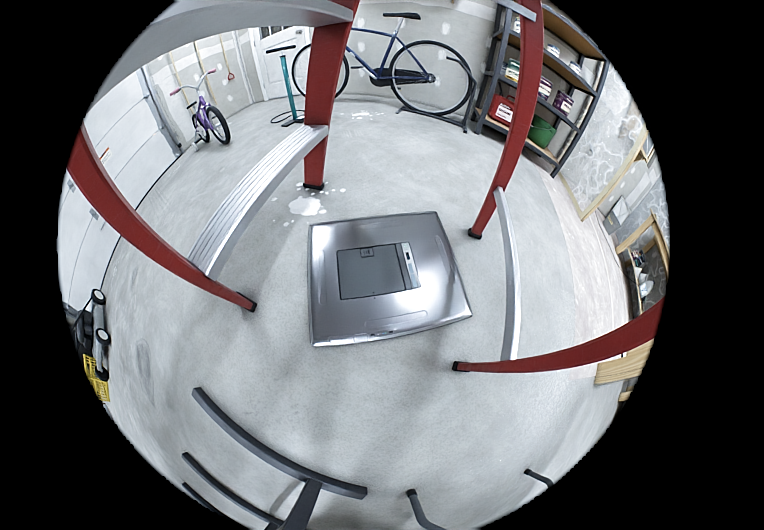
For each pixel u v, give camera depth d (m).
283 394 0.315
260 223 0.589
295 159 0.322
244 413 0.260
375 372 0.358
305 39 0.950
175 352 0.306
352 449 0.235
